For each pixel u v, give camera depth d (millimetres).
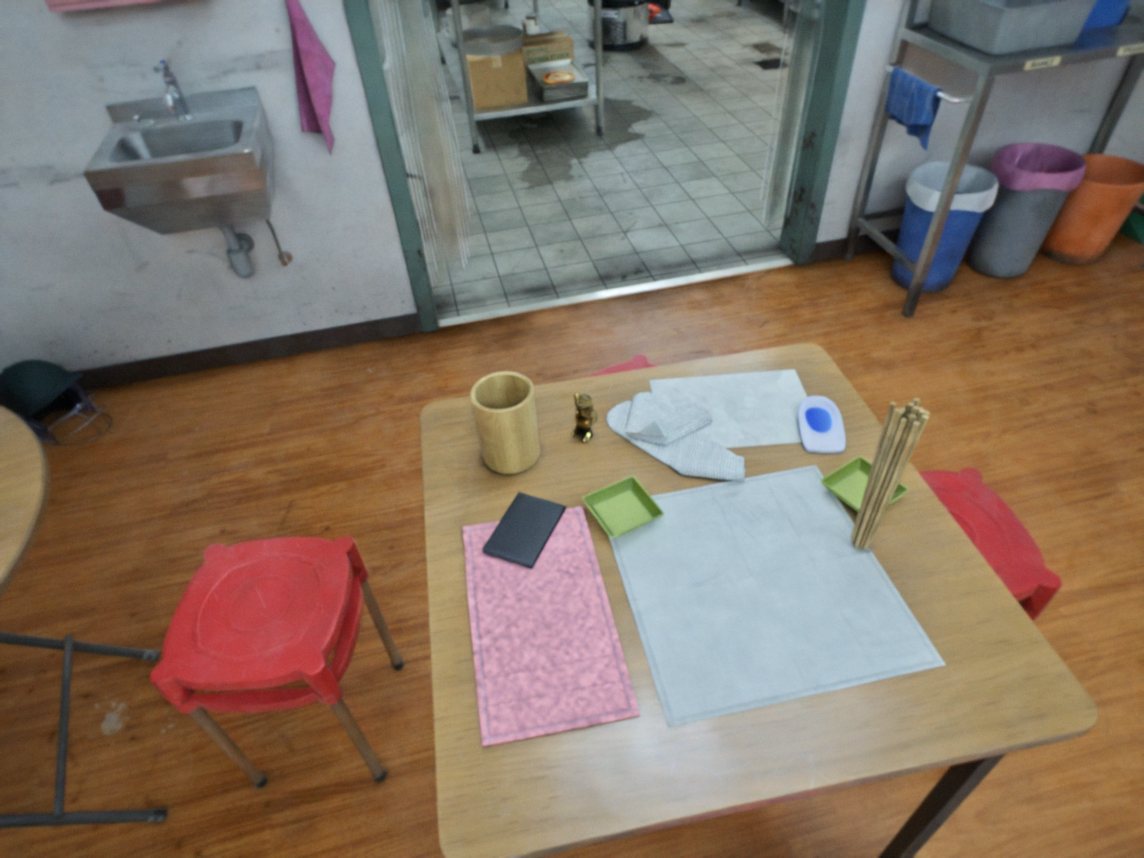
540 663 839
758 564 929
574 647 852
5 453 1166
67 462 2242
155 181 1784
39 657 1739
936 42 2170
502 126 4158
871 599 882
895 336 2497
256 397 2432
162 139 1954
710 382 1204
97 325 2365
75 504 2108
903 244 2628
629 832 714
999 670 809
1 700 1662
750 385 1193
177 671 1168
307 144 2143
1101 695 1537
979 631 845
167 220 1938
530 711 797
